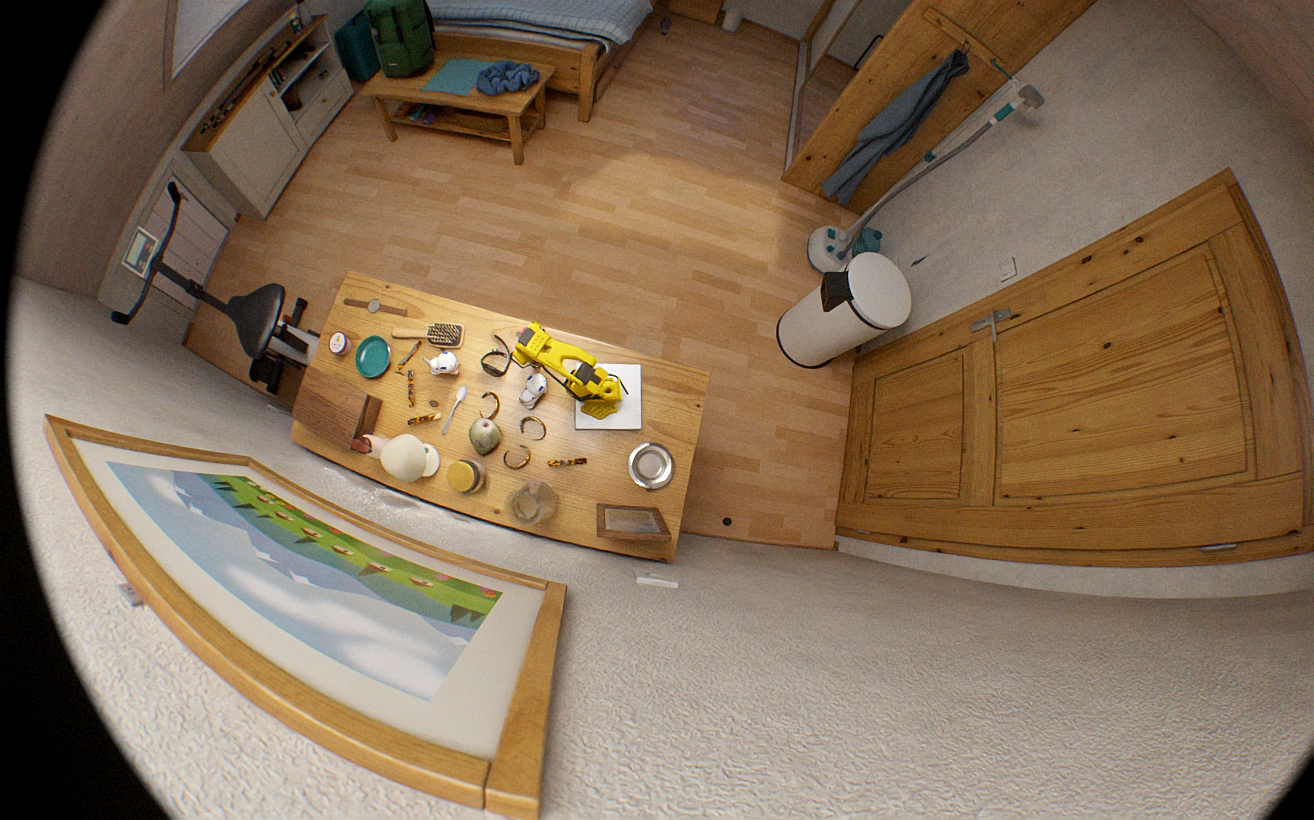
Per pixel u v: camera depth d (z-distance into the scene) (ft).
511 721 0.541
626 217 6.922
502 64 4.953
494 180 6.314
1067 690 0.800
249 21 1.729
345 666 0.457
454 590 1.175
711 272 7.149
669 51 8.533
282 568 0.629
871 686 1.130
